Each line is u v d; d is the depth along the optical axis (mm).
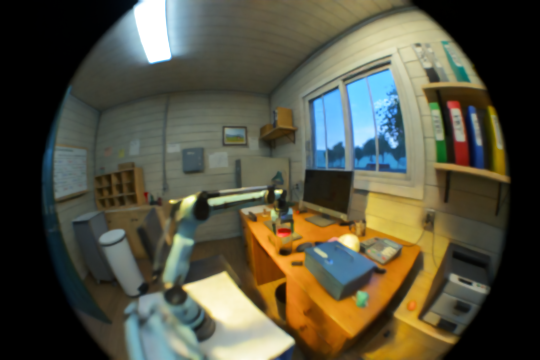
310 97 1383
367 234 815
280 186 1949
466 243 238
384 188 814
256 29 735
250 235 1241
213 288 524
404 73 439
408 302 328
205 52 945
